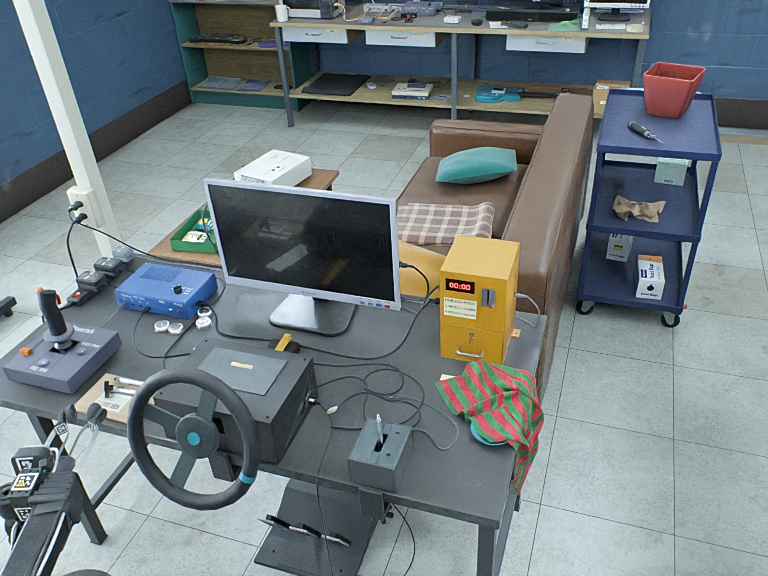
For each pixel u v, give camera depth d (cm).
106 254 207.1
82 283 188.2
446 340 159.3
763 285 304.4
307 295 173.5
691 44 432.3
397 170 423.5
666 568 194.3
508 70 478.7
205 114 524.7
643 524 206.6
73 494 99.4
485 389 151.5
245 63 541.4
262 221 164.7
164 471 233.3
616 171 307.7
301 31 449.9
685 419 240.8
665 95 264.2
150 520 216.9
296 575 198.1
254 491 224.3
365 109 515.8
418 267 230.1
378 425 128.6
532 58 468.8
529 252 191.7
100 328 170.7
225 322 178.4
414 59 496.1
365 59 508.2
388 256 158.4
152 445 243.5
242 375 142.0
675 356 268.4
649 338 278.2
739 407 244.2
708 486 216.8
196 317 180.9
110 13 449.0
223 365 145.0
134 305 183.6
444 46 483.7
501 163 293.3
